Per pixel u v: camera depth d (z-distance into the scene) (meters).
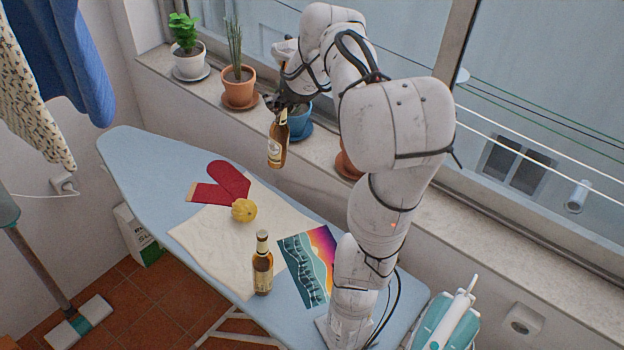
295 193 1.461
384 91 0.456
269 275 1.055
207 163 1.419
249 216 1.232
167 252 2.253
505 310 1.144
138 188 1.342
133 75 1.717
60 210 1.791
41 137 0.994
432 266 1.228
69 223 1.857
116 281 2.139
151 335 1.971
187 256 1.191
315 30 0.703
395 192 0.570
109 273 2.167
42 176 1.656
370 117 0.441
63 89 1.215
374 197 0.587
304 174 1.368
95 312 1.983
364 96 0.452
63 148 0.970
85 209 1.888
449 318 0.954
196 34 1.448
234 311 2.055
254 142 1.444
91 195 1.877
